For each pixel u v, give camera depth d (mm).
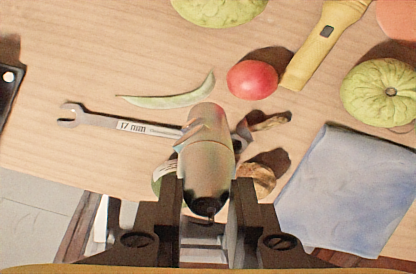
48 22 509
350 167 592
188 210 598
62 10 506
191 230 1611
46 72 528
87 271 94
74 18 511
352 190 604
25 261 1605
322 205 607
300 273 96
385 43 549
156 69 538
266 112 565
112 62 531
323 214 611
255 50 540
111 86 540
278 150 582
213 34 530
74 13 509
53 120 547
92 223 964
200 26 526
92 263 124
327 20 504
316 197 602
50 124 548
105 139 560
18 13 502
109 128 556
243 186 160
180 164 197
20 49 516
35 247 1589
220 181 173
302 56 519
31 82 530
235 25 476
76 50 523
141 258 120
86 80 535
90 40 521
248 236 136
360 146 574
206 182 169
